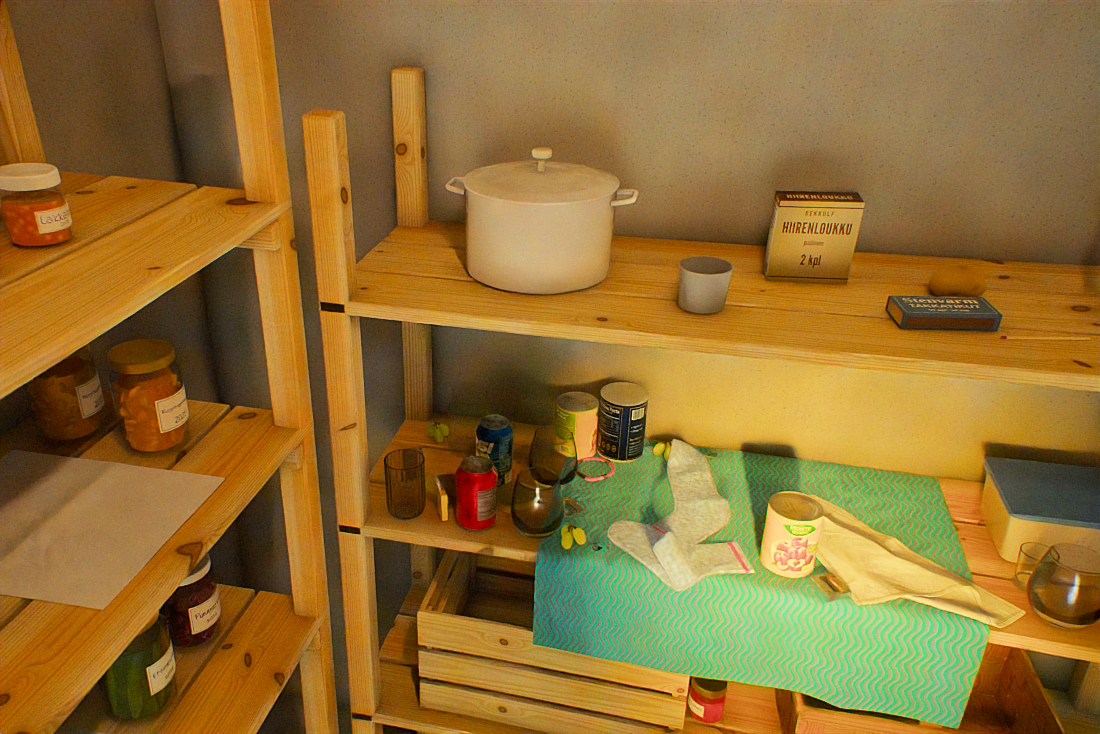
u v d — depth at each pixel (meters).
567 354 1.728
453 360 1.791
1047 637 1.319
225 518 1.192
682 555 1.426
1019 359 1.176
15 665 0.972
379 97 1.593
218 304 1.860
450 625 1.610
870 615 1.353
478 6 1.491
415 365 1.759
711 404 1.705
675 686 1.551
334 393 1.404
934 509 1.574
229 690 1.421
